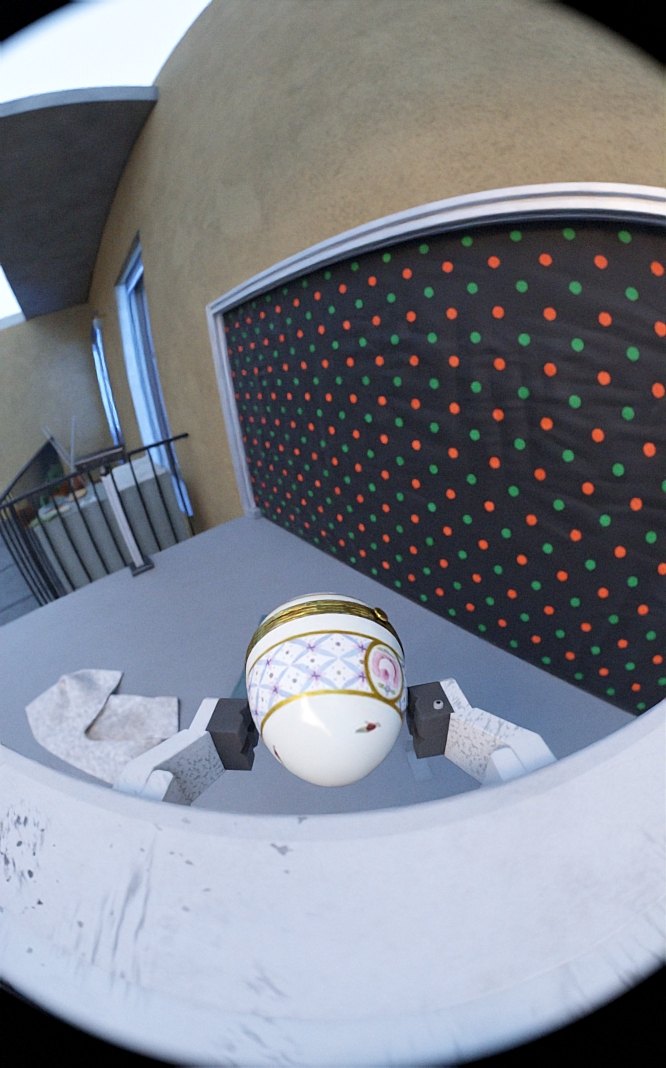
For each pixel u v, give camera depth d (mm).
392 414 445
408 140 289
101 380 4463
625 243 129
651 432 192
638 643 247
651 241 106
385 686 71
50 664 458
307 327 500
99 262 2400
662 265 111
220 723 75
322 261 383
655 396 177
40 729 324
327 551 726
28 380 3710
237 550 783
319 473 638
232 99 410
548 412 276
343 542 664
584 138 113
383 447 484
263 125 430
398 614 540
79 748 313
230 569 714
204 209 761
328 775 58
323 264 401
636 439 208
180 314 1179
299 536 801
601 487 255
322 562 704
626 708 264
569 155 150
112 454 609
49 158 651
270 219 599
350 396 494
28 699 375
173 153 728
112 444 5119
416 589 543
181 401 1519
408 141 290
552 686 348
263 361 637
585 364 223
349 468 564
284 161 471
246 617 573
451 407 369
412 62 150
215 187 672
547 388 266
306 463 659
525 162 203
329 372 507
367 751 60
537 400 281
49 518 1267
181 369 1374
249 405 752
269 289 525
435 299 318
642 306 150
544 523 324
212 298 939
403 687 76
